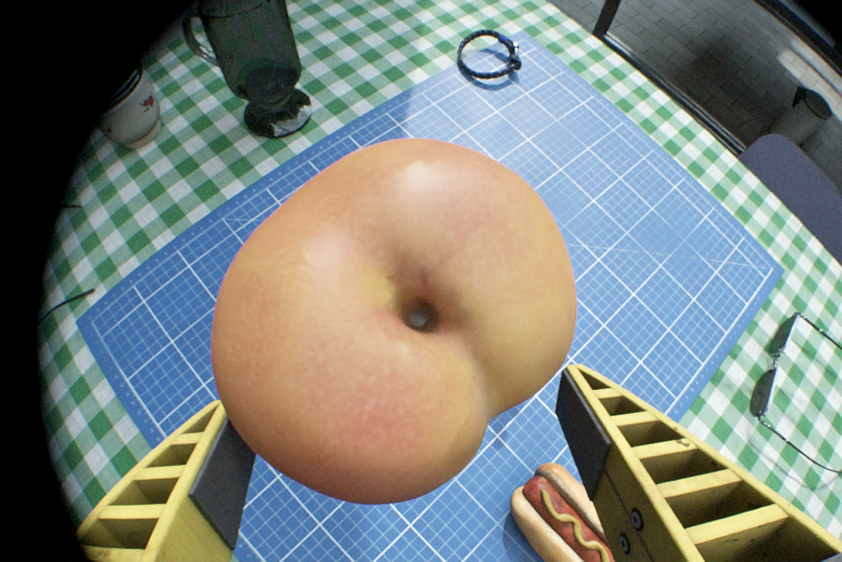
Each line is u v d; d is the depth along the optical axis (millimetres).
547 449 344
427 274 76
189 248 336
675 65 1871
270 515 294
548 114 445
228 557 80
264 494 297
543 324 85
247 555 283
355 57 427
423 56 443
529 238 82
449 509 318
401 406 70
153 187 347
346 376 67
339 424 67
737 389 396
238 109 384
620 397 97
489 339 81
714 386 392
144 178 347
